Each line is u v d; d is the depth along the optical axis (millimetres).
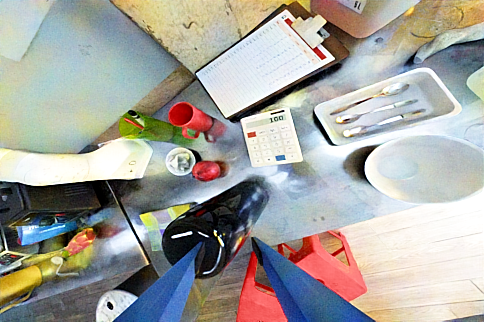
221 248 156
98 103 507
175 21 302
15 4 258
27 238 556
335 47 307
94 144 705
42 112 455
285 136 347
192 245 162
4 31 280
